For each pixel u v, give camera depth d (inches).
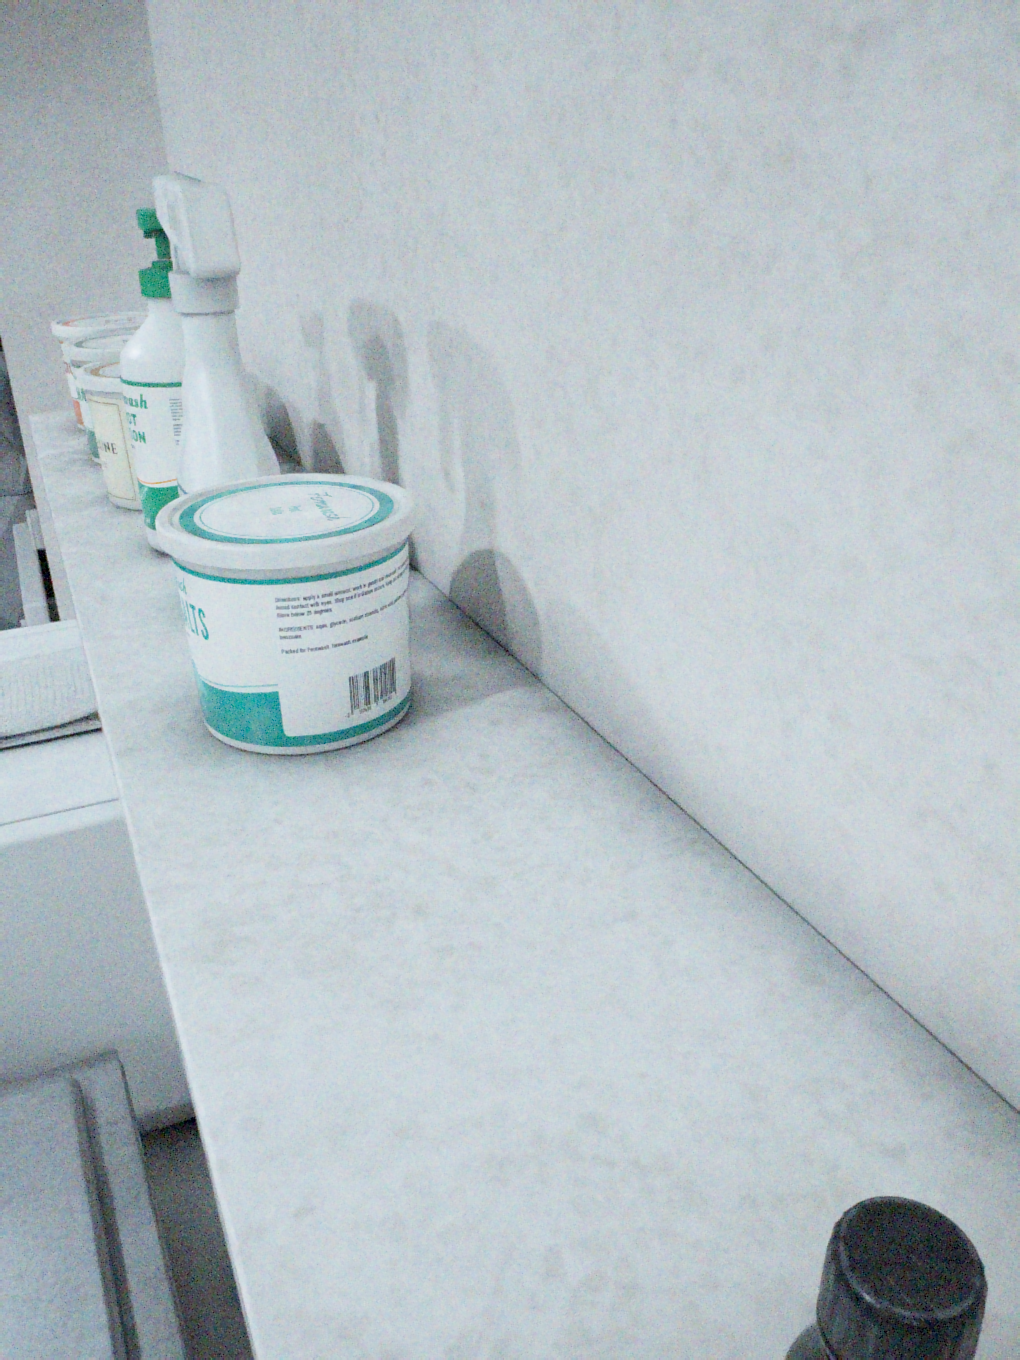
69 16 93.97
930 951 12.34
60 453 38.07
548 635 20.40
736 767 15.32
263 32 30.36
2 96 94.23
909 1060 12.18
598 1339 9.38
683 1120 11.48
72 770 36.37
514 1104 11.71
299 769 18.19
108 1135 31.10
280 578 17.08
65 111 96.49
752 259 12.88
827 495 12.46
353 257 26.82
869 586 12.11
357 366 28.27
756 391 13.29
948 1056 12.22
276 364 36.75
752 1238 10.23
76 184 98.98
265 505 18.90
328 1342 9.40
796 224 12.07
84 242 101.02
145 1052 37.69
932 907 12.17
